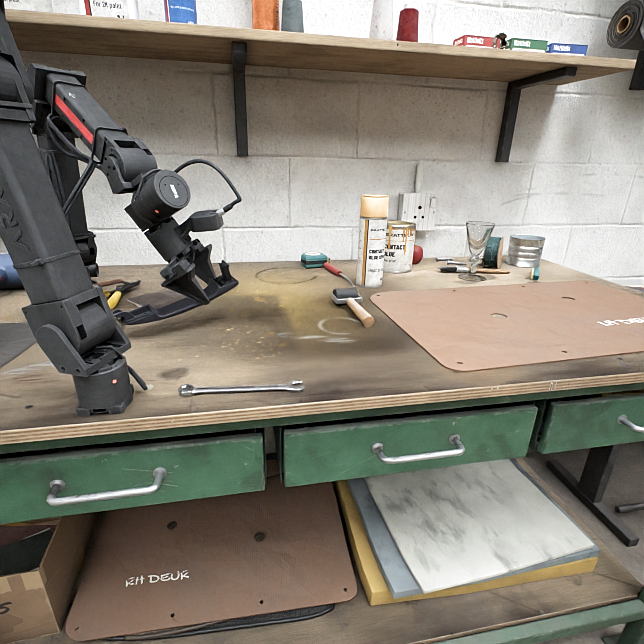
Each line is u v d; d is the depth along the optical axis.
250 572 1.024
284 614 0.959
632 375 0.638
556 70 1.034
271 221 1.234
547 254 1.468
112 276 1.076
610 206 1.445
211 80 1.073
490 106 1.236
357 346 0.707
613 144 1.359
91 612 0.929
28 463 0.532
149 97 1.060
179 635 0.911
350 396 0.558
